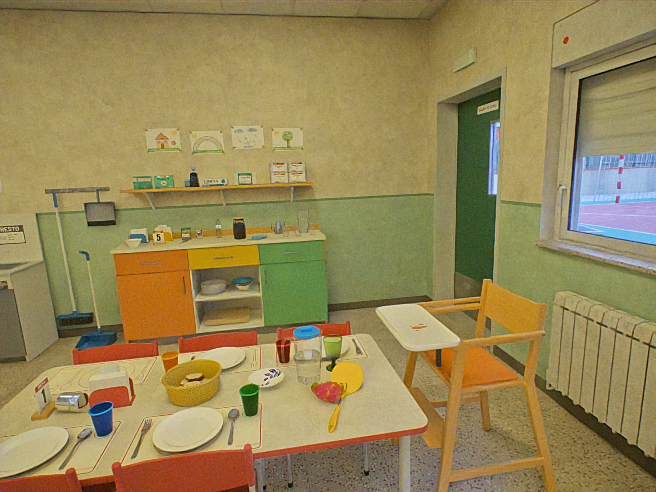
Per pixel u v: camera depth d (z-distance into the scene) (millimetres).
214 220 3716
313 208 3857
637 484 1731
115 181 3506
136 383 1640
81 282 3614
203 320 3668
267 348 1929
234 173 3669
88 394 1574
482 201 3396
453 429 1513
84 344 3482
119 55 3332
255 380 1603
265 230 3776
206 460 1129
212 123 3556
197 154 3583
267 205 3775
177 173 3583
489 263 3357
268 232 3785
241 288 3583
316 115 3699
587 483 1748
